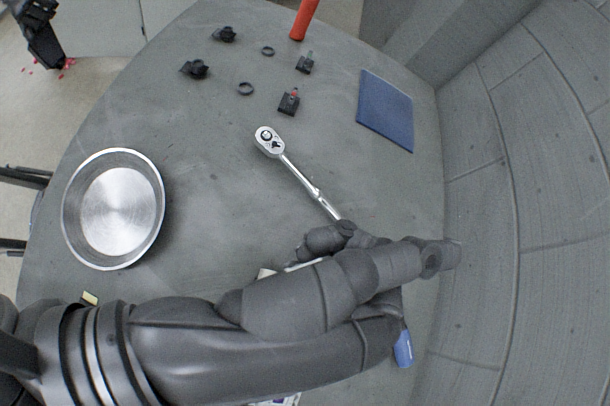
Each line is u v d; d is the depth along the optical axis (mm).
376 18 1501
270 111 354
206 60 349
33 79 909
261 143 301
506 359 191
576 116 152
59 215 221
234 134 326
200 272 265
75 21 699
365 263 76
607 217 93
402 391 288
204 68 330
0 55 751
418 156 429
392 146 411
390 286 79
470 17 329
